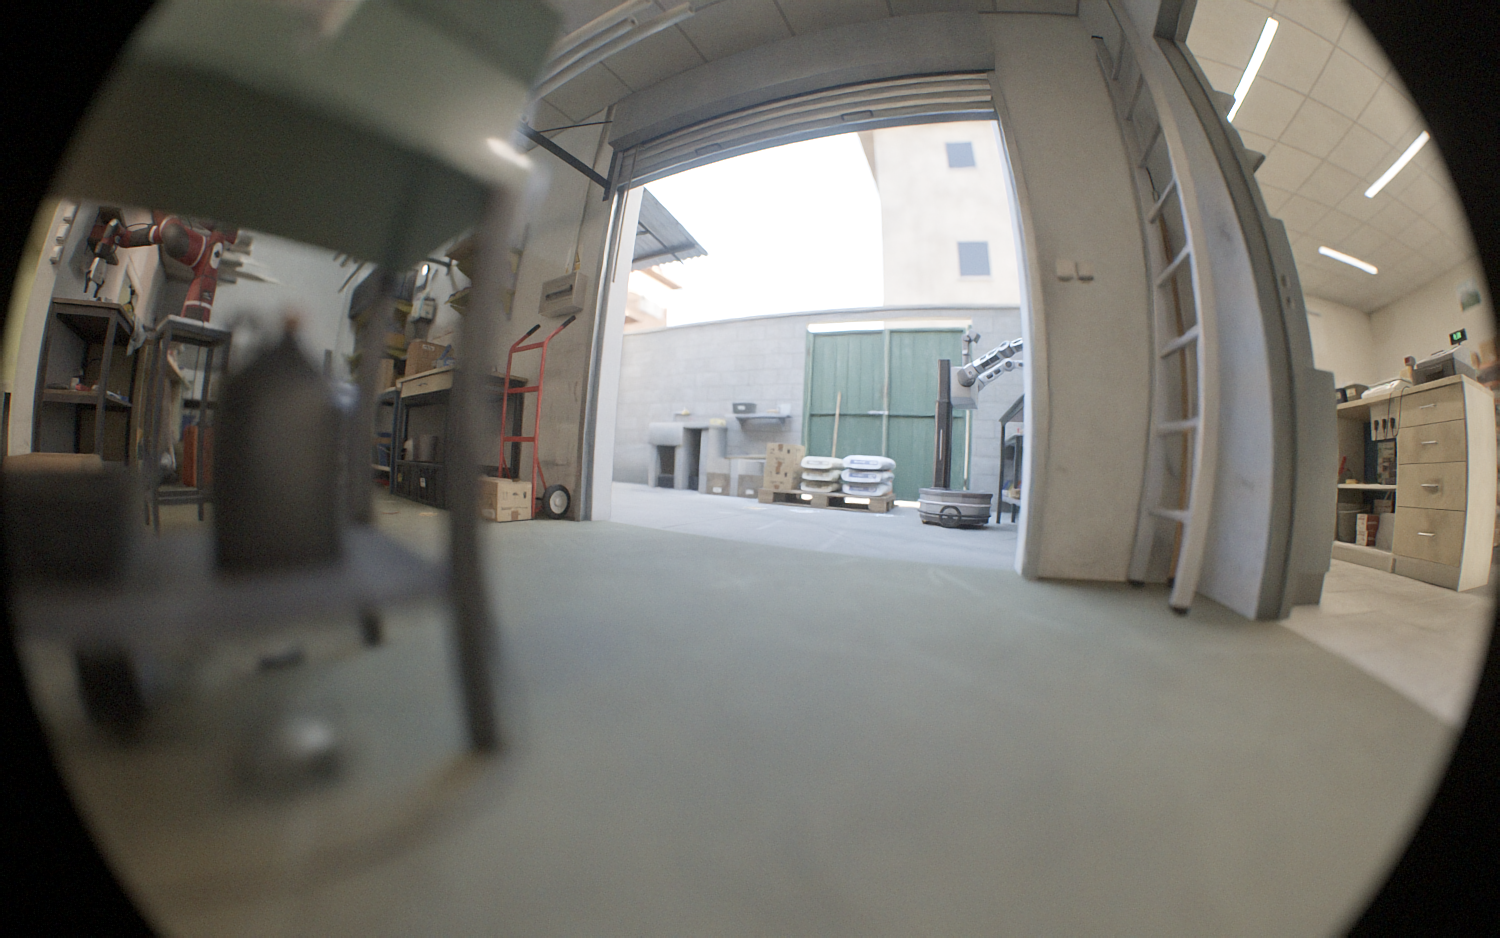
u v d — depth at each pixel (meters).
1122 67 0.993
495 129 0.392
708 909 0.238
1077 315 1.356
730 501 4.234
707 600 1.103
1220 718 0.362
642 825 0.333
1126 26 0.728
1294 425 0.613
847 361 5.098
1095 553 1.324
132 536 0.139
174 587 0.160
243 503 0.247
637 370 6.410
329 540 0.339
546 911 0.207
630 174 2.141
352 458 0.553
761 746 0.490
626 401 6.485
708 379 5.872
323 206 0.330
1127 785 0.314
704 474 5.010
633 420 6.415
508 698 0.524
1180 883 0.147
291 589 0.262
